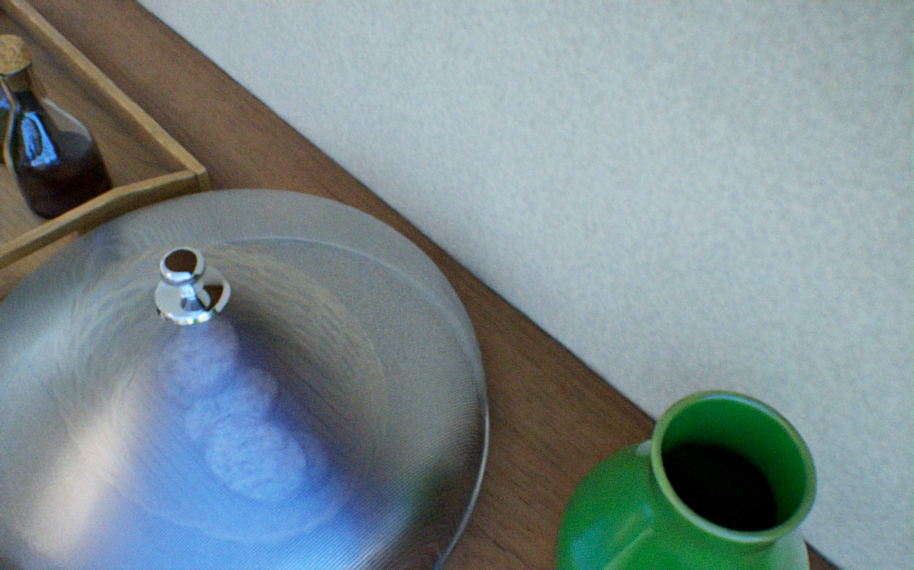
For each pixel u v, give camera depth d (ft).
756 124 1.331
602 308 1.918
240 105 2.707
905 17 1.071
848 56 1.156
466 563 1.737
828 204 1.308
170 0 2.892
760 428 1.285
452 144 2.029
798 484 1.215
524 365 2.068
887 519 1.580
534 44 1.622
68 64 2.679
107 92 2.506
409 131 2.149
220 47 2.780
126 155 2.490
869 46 1.126
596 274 1.866
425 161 2.168
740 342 1.628
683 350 1.775
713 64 1.332
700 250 1.577
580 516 1.430
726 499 1.634
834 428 1.559
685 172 1.501
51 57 2.799
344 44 2.164
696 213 1.534
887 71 1.126
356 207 2.415
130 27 2.979
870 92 1.160
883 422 1.460
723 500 1.639
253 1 2.423
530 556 1.750
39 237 2.033
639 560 1.288
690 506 1.682
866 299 1.349
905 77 1.112
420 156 2.173
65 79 2.723
